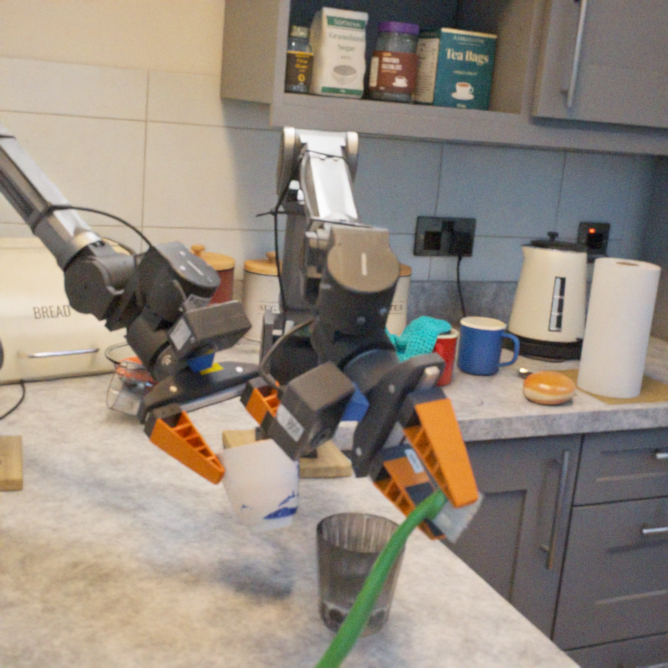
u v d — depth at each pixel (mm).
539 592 1713
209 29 1826
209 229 1918
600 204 2278
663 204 2247
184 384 944
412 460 775
